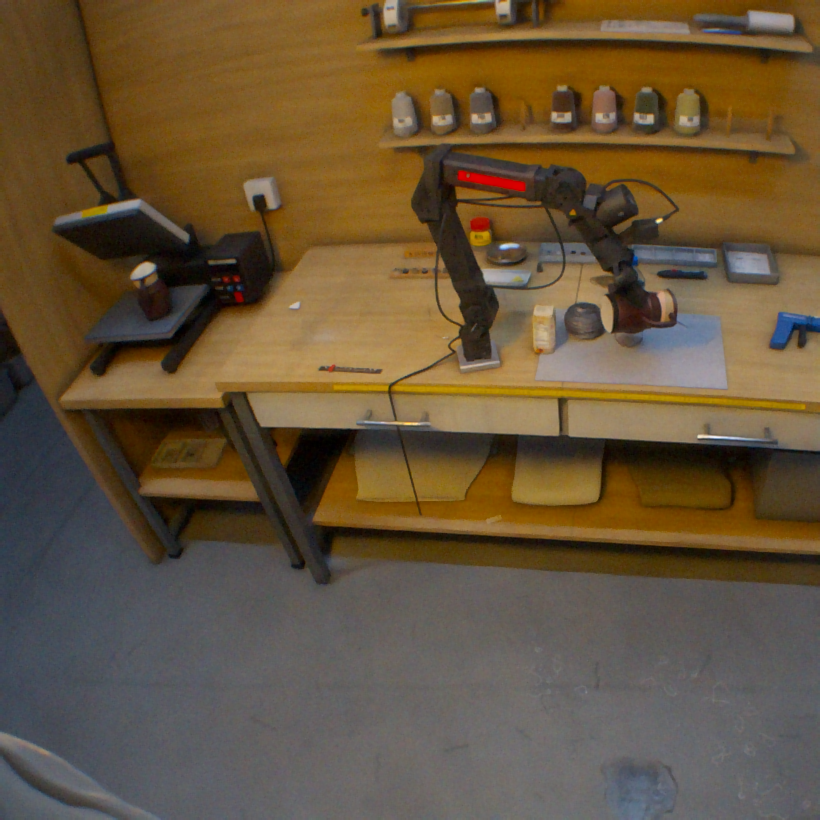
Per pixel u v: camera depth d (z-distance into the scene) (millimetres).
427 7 1330
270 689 1879
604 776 1709
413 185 1760
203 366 1674
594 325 1502
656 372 1452
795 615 2001
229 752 1753
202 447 2052
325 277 1775
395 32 1369
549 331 1454
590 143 1637
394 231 1870
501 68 1504
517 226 1833
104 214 1403
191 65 1481
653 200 1739
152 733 1783
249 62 1489
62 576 2152
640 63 1468
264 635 1996
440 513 1984
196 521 2299
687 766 1719
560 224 1818
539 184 1157
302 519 1915
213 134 1647
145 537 2098
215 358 1694
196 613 2049
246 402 1567
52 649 1957
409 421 1503
